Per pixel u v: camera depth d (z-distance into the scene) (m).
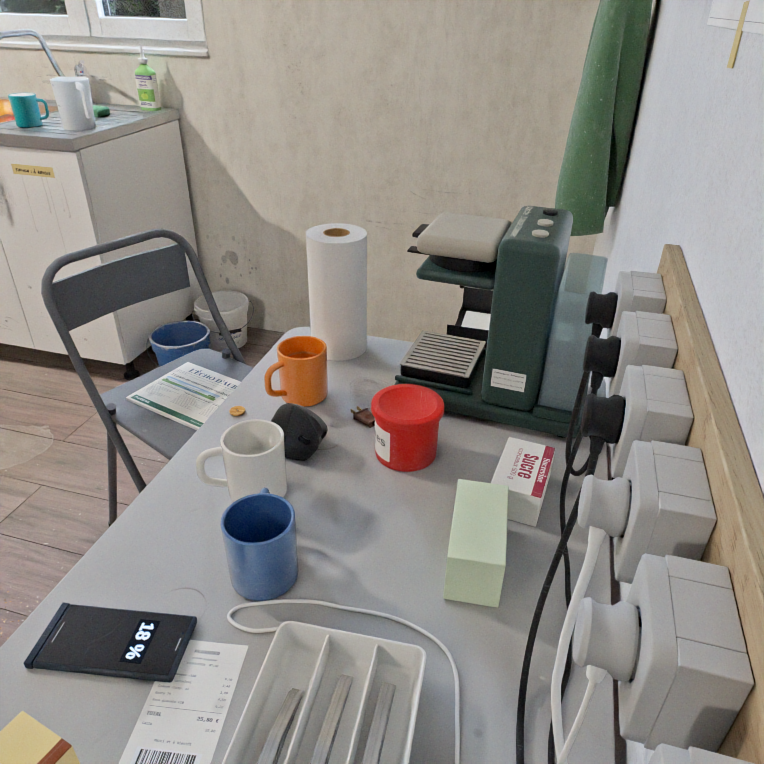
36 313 2.328
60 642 0.646
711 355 0.499
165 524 0.802
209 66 2.290
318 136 2.309
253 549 0.655
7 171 2.041
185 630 0.659
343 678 0.616
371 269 2.523
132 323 2.337
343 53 2.141
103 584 0.721
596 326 0.714
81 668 0.623
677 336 0.572
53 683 0.618
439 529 0.802
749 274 0.455
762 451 0.375
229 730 0.582
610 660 0.334
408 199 2.336
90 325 2.284
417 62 2.091
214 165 2.483
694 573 0.342
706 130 0.683
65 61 2.434
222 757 0.562
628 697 0.332
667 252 0.696
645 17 1.348
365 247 1.082
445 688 0.620
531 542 0.786
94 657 0.632
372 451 0.935
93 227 2.062
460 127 2.157
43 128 2.044
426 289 2.501
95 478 1.956
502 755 0.567
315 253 1.062
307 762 0.555
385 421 0.853
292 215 2.499
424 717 0.595
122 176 2.155
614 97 1.421
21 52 2.466
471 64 2.050
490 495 0.757
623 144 1.473
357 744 0.565
